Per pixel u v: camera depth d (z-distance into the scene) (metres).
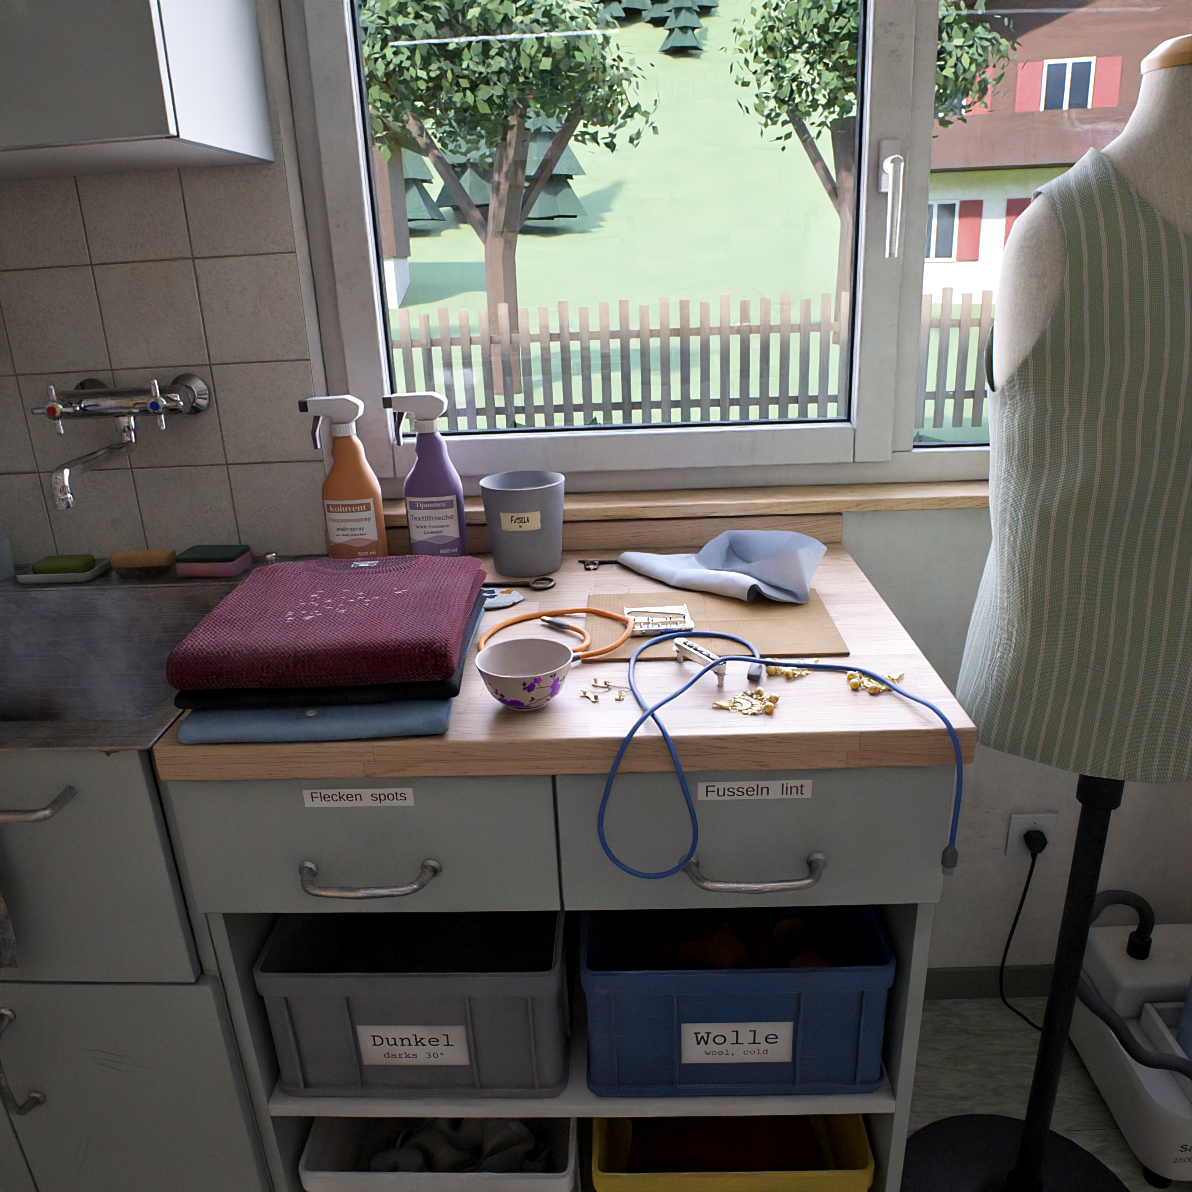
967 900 1.673
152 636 1.406
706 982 1.030
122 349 1.379
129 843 0.959
